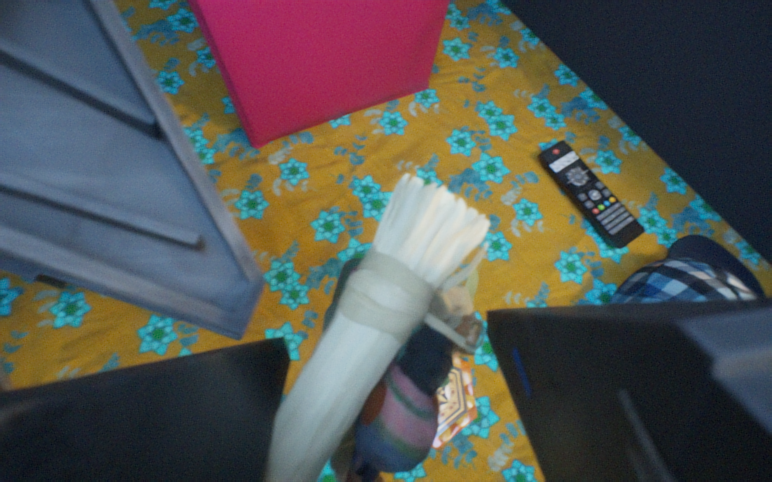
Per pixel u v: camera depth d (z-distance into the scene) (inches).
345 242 18.59
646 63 19.75
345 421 4.09
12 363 15.58
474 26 24.05
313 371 4.09
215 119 20.15
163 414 2.42
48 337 16.01
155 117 2.71
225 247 2.93
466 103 22.01
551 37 23.38
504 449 16.22
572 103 22.74
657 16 18.18
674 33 18.00
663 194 21.21
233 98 16.20
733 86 17.28
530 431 3.63
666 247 20.13
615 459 2.08
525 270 18.97
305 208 18.97
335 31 15.26
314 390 4.02
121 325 16.43
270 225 18.52
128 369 2.67
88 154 2.74
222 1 12.04
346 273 8.60
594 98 23.02
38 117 2.69
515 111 22.15
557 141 21.73
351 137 20.56
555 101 22.67
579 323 2.30
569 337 2.47
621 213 19.74
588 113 22.60
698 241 20.18
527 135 21.67
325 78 17.32
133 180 2.81
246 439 3.52
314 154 20.01
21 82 2.70
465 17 24.23
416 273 3.89
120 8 21.96
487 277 18.67
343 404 4.01
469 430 16.33
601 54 21.43
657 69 19.48
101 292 5.54
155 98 2.62
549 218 20.05
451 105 21.87
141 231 2.65
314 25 14.51
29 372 15.53
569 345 2.49
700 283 15.55
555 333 2.70
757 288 19.57
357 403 4.14
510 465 16.04
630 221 19.58
